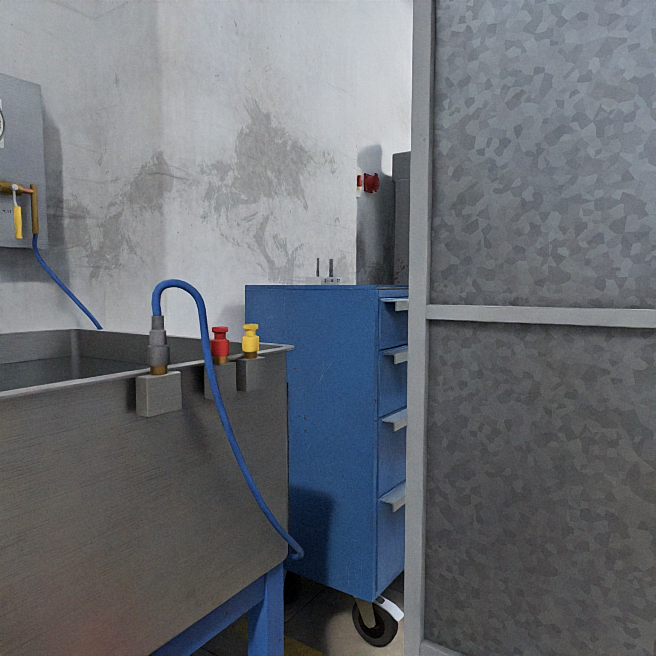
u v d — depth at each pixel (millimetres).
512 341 986
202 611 715
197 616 707
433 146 1044
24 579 511
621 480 901
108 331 1122
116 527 595
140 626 630
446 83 1020
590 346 912
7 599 499
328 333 1266
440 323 1063
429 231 1052
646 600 893
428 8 1008
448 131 1024
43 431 520
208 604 724
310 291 1287
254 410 784
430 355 1080
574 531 949
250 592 821
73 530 551
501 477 1016
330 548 1310
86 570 566
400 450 1335
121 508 599
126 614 612
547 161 929
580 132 896
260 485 805
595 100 880
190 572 693
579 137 898
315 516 1329
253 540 797
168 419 649
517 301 975
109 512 586
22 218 1132
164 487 649
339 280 1495
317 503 1323
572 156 906
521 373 981
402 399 1330
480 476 1040
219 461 728
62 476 538
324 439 1296
